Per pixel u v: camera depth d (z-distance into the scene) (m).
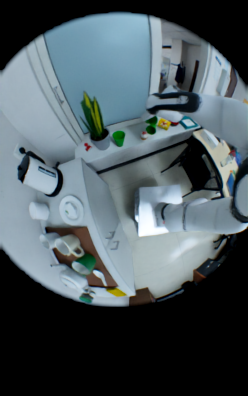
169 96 0.174
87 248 0.217
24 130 0.302
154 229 0.469
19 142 0.286
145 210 0.554
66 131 0.502
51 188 0.313
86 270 0.113
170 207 0.372
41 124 0.358
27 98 0.178
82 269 0.113
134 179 1.178
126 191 1.109
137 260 0.579
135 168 1.254
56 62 0.136
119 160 1.126
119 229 0.637
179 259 0.413
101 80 0.339
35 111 0.271
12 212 0.113
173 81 1.855
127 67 0.293
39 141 0.442
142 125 0.713
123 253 0.362
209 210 0.114
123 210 0.991
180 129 0.669
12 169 0.207
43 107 0.285
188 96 0.116
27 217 0.198
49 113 0.336
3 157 0.145
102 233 0.296
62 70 0.197
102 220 0.383
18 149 0.258
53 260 0.134
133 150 1.024
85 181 0.399
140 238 0.773
